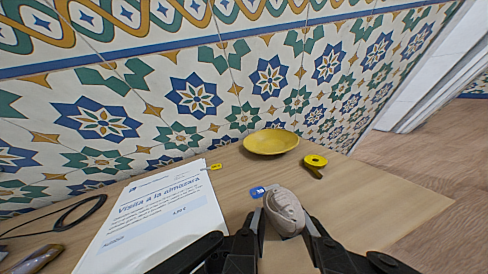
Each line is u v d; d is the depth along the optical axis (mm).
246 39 215
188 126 288
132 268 138
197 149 347
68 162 245
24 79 158
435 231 561
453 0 321
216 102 273
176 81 219
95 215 223
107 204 242
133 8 151
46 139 207
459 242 518
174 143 305
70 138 219
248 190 201
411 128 1114
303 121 441
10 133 187
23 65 150
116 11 148
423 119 1034
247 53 230
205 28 187
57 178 259
